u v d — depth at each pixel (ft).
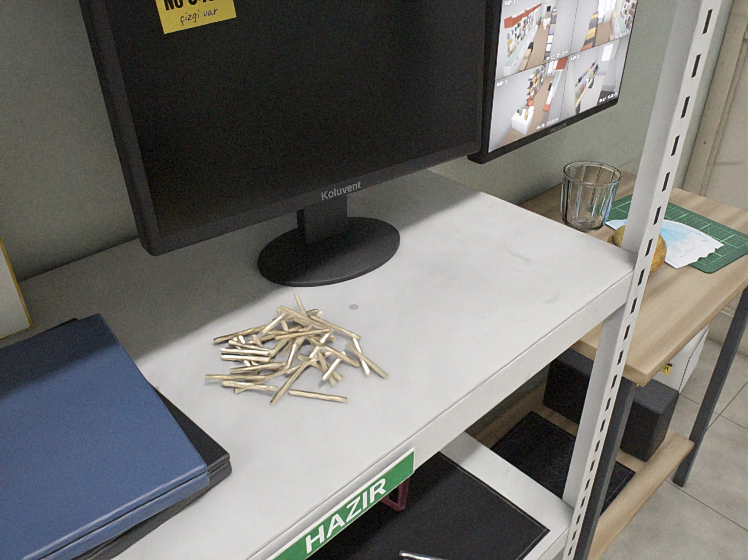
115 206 2.462
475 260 2.359
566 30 3.458
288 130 1.994
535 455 5.054
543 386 5.714
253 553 1.396
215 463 1.497
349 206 2.711
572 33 3.509
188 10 1.684
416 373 1.858
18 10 1.988
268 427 1.688
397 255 2.389
